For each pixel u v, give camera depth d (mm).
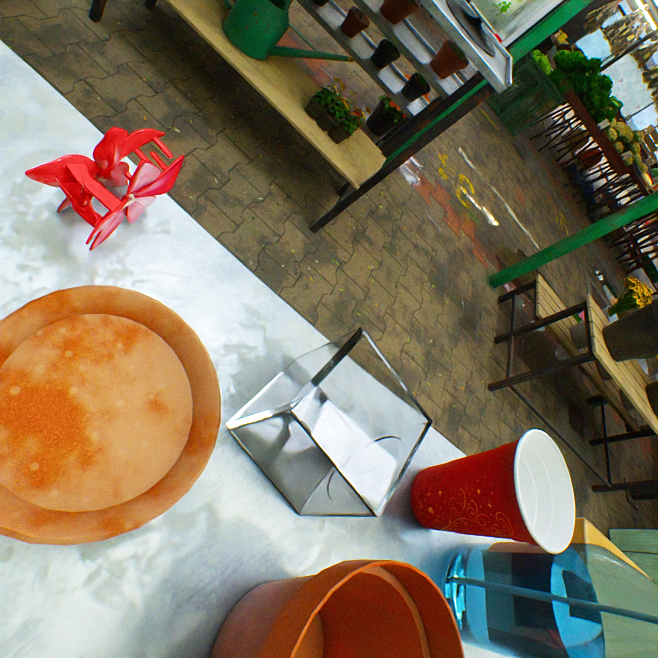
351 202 1496
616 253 5802
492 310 2346
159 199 287
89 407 198
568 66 4372
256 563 220
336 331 1504
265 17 1256
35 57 1161
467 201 2780
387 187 2169
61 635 160
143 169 214
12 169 226
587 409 2692
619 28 4350
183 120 1456
